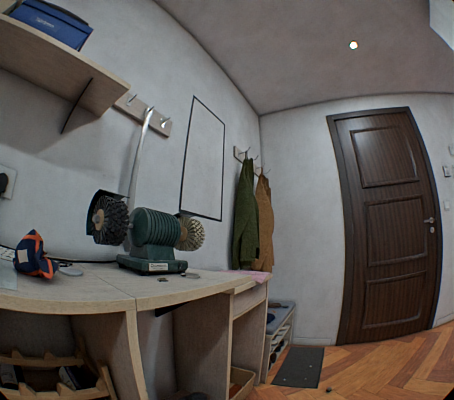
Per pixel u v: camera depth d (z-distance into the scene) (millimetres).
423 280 847
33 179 347
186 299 316
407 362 428
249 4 829
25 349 160
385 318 959
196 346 632
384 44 811
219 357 570
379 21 625
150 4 721
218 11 900
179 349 667
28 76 261
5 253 163
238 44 1206
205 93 1202
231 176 1380
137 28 672
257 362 823
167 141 869
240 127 1635
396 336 816
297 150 1809
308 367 886
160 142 829
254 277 853
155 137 804
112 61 580
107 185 587
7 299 72
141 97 735
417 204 1056
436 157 968
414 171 1115
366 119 1466
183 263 529
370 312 1064
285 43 1143
